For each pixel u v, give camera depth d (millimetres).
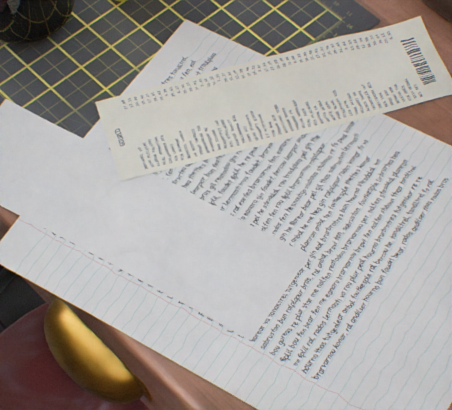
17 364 1009
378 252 739
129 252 742
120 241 745
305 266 735
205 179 769
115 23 840
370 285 727
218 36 830
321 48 821
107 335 731
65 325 793
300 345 706
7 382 1000
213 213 756
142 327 716
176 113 795
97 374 782
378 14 842
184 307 722
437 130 787
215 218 754
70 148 783
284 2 846
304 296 724
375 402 686
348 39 825
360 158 776
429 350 703
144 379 726
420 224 748
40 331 1025
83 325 788
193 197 761
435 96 801
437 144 781
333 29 832
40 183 769
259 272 733
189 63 818
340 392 690
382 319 714
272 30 833
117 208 757
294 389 692
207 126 788
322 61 816
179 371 701
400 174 769
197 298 724
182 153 778
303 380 695
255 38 829
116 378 780
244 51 823
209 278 731
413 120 792
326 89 804
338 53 820
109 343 740
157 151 779
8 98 807
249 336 710
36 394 993
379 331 710
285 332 711
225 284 729
